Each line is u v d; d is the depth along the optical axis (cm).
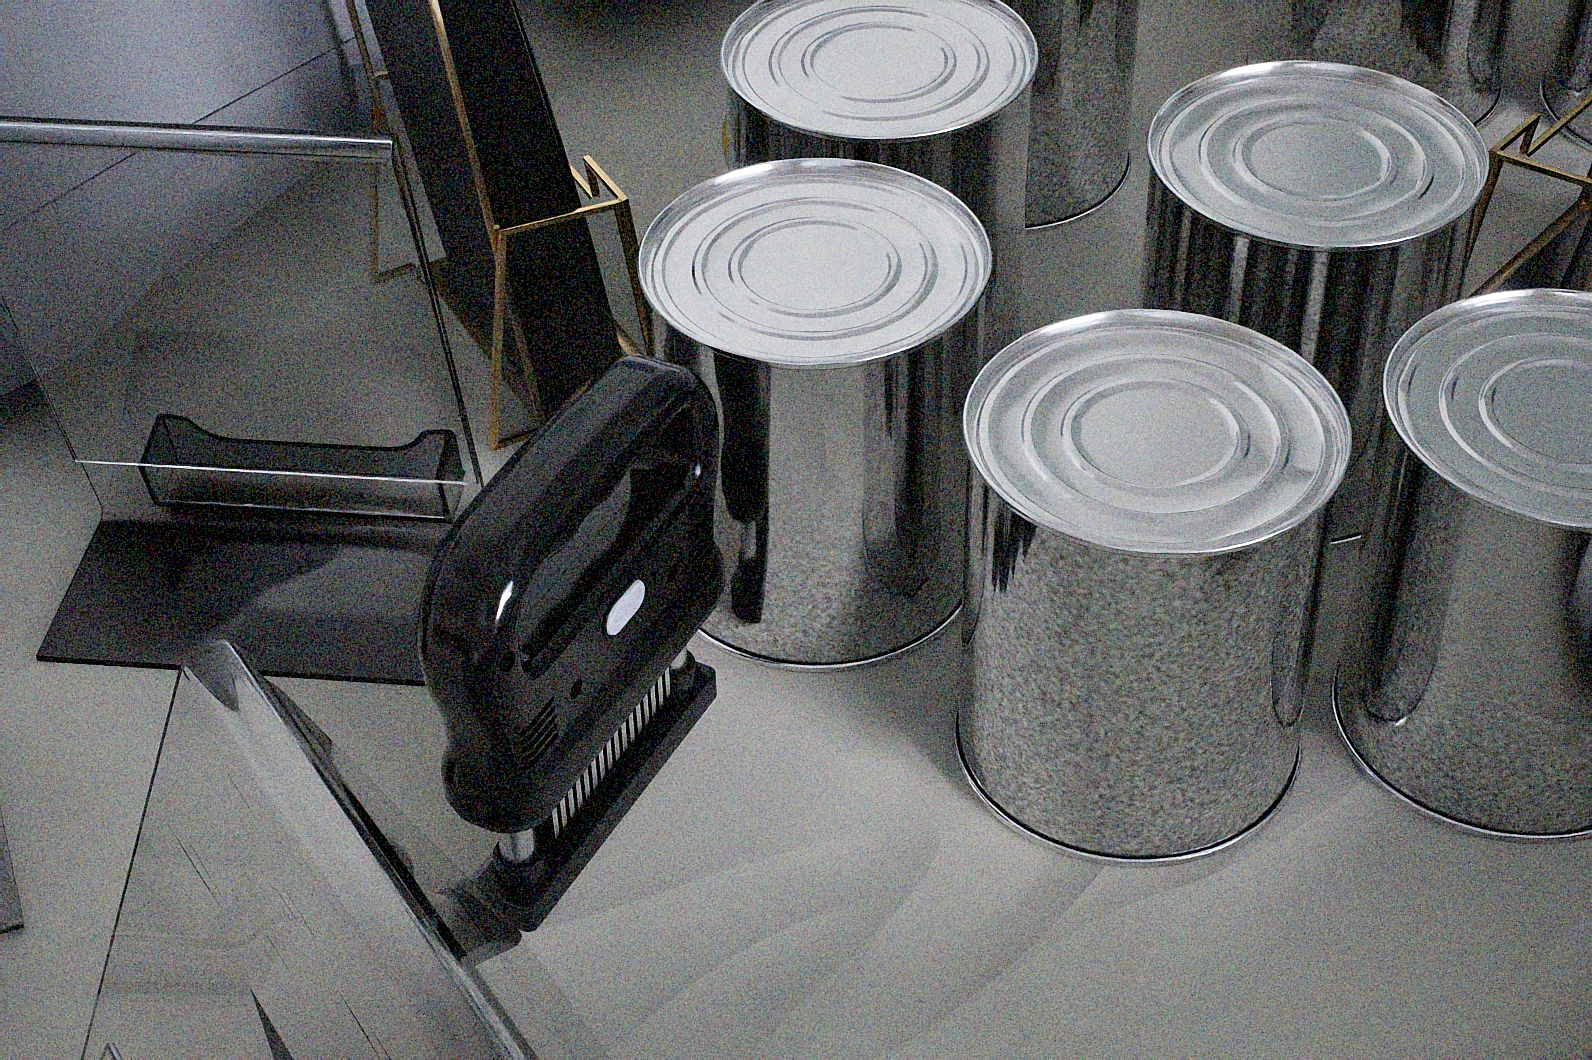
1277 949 69.6
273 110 87.6
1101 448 67.8
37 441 87.1
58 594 81.3
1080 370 70.2
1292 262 74.6
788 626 77.0
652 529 69.0
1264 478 66.6
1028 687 69.2
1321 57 97.5
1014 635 68.5
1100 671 67.4
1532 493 66.1
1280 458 67.2
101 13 82.1
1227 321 71.2
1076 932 70.2
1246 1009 68.1
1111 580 65.2
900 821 73.4
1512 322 71.6
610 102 102.6
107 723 76.9
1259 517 65.6
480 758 66.1
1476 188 76.7
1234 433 68.1
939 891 71.4
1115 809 70.6
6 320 82.4
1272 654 68.0
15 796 74.7
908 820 73.4
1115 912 70.7
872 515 74.3
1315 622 69.8
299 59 87.5
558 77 104.2
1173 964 69.3
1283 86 81.1
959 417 74.4
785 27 84.5
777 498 73.7
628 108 102.3
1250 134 78.9
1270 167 77.6
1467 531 66.5
